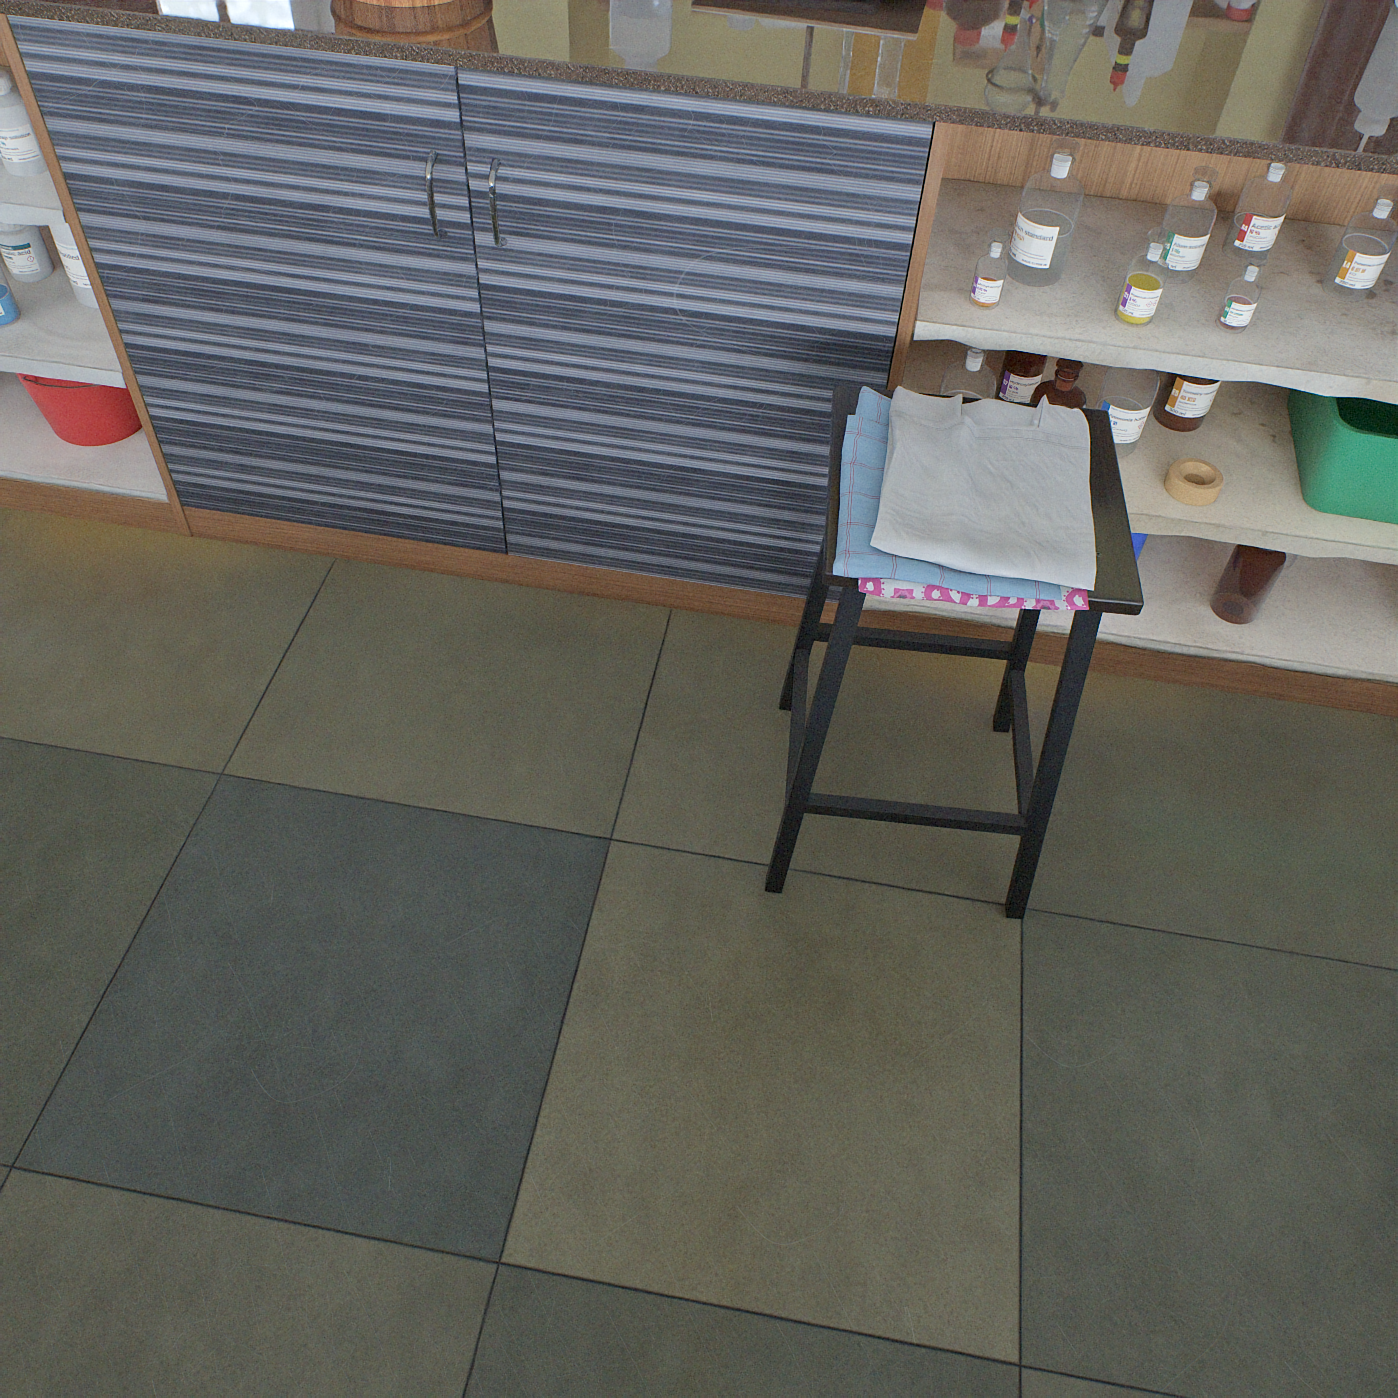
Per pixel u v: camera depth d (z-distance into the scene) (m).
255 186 1.684
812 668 2.078
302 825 1.837
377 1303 1.419
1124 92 1.482
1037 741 1.994
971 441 1.450
